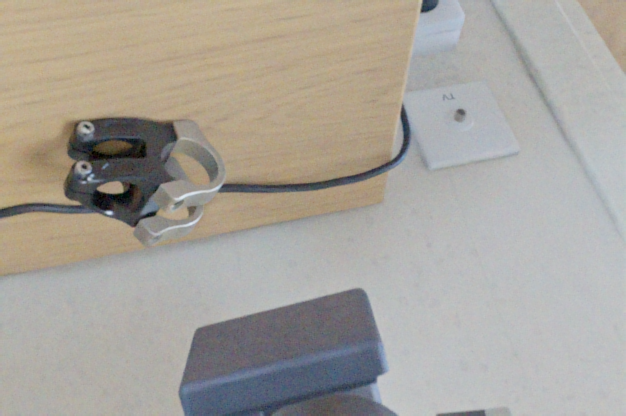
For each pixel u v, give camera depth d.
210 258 0.646
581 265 0.655
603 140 0.712
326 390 0.132
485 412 0.171
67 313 0.615
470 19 0.806
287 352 0.132
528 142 0.723
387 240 0.661
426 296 0.635
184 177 0.547
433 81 0.759
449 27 0.755
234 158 0.573
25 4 0.430
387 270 0.646
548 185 0.698
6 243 0.583
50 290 0.625
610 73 0.773
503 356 0.609
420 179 0.696
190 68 0.495
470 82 0.748
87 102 0.496
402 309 0.628
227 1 0.462
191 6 0.459
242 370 0.130
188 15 0.463
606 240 0.669
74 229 0.590
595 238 0.670
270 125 0.555
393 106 0.571
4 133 0.499
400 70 0.544
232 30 0.480
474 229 0.670
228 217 0.626
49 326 0.609
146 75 0.491
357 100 0.557
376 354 0.129
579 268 0.654
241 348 0.138
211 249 0.650
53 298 0.621
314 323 0.141
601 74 0.756
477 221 0.675
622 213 0.670
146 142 0.505
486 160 0.710
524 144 0.722
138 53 0.476
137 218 0.509
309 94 0.540
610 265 0.656
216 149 0.560
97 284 0.629
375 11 0.497
